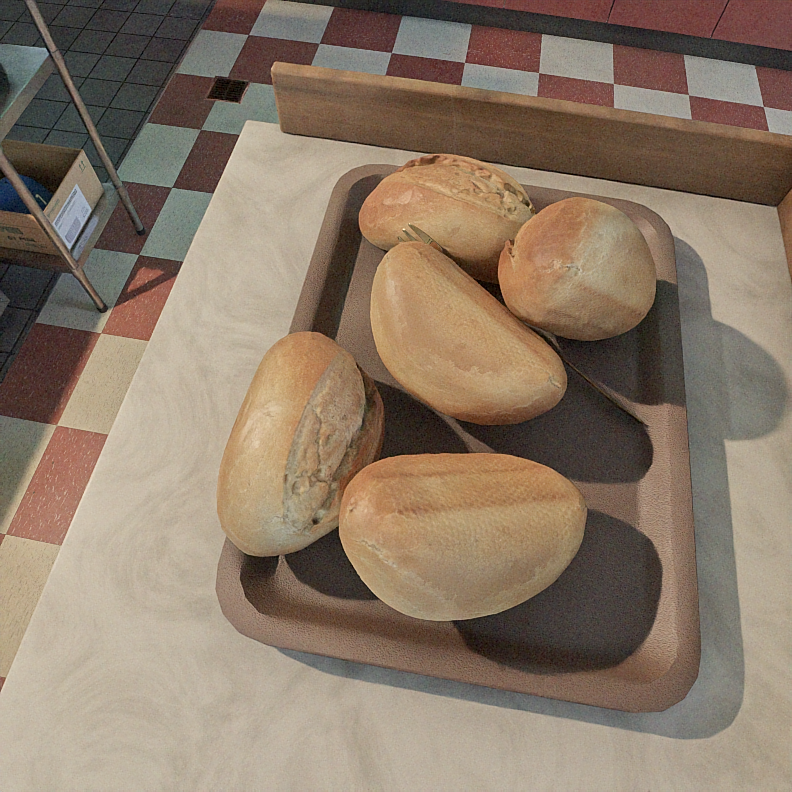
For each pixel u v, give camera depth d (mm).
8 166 1271
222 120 2168
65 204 1549
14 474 1512
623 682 338
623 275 382
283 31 2440
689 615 356
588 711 359
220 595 353
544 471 350
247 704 356
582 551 389
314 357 352
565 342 466
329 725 352
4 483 1500
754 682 369
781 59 2395
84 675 360
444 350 363
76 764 338
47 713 350
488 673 338
